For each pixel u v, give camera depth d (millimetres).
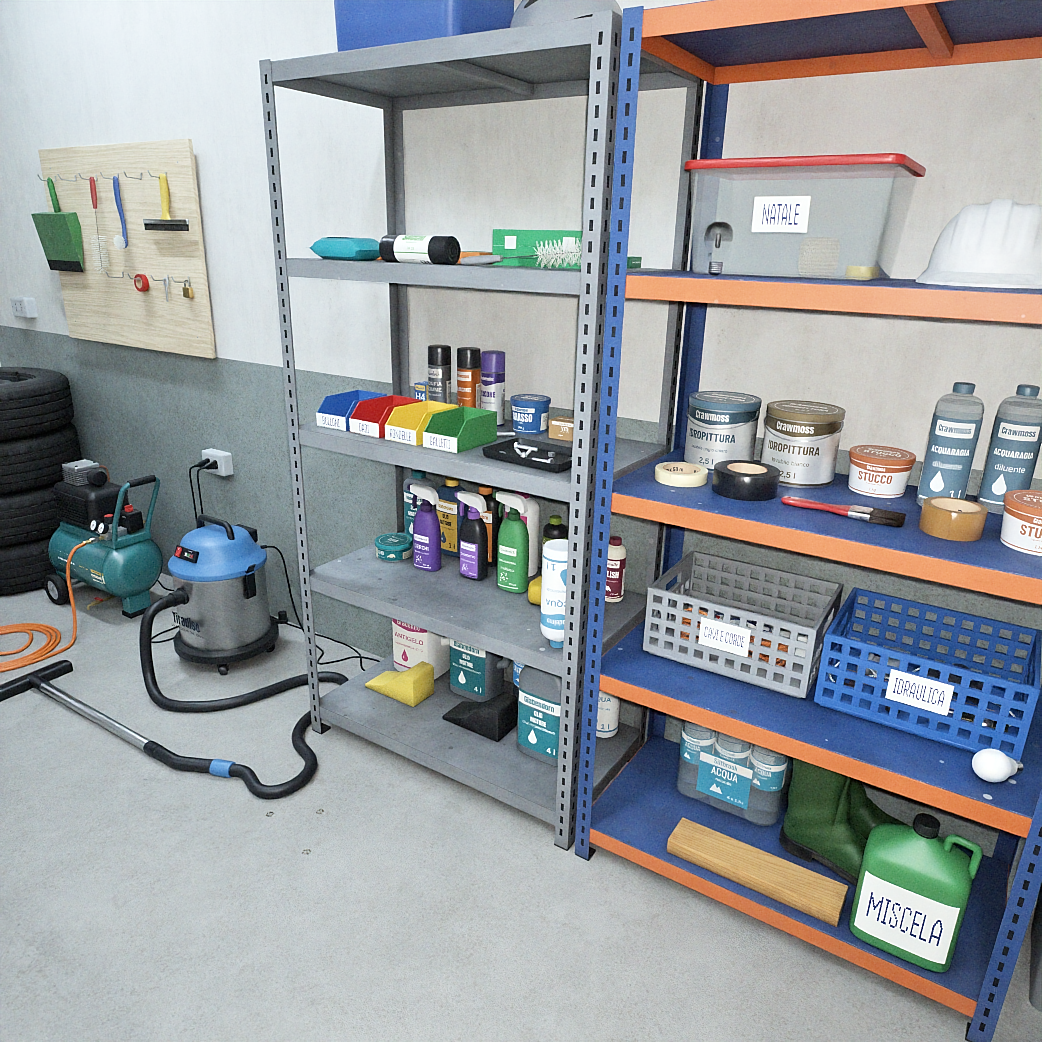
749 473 1567
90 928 1695
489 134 2025
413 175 2186
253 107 2438
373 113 2202
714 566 2014
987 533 1413
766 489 1556
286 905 1766
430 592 2118
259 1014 1517
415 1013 1527
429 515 2200
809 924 1629
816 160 1348
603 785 2073
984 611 1696
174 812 2041
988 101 1455
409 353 2369
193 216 2675
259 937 1684
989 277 1280
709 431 1722
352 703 2361
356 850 1930
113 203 2892
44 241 3134
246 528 2742
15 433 3054
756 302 1339
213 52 2465
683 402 1929
